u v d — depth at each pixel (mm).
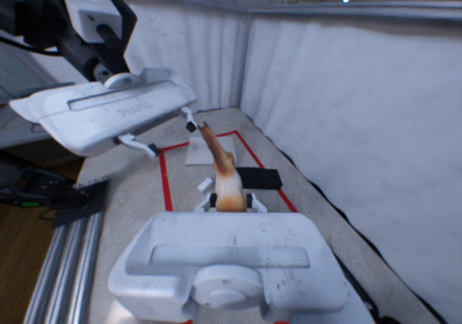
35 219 913
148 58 546
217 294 74
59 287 267
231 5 520
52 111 103
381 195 356
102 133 121
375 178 354
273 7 445
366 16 274
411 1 204
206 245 100
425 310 313
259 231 111
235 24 596
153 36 504
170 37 529
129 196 441
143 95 161
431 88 227
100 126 122
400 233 340
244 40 649
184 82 210
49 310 242
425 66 226
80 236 342
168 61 592
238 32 632
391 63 266
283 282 76
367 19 275
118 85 143
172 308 71
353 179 412
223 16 558
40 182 285
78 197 356
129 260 84
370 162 359
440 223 267
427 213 280
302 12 375
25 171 267
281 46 496
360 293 281
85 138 111
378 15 259
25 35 111
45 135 601
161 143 639
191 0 456
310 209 480
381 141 321
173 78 200
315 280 77
